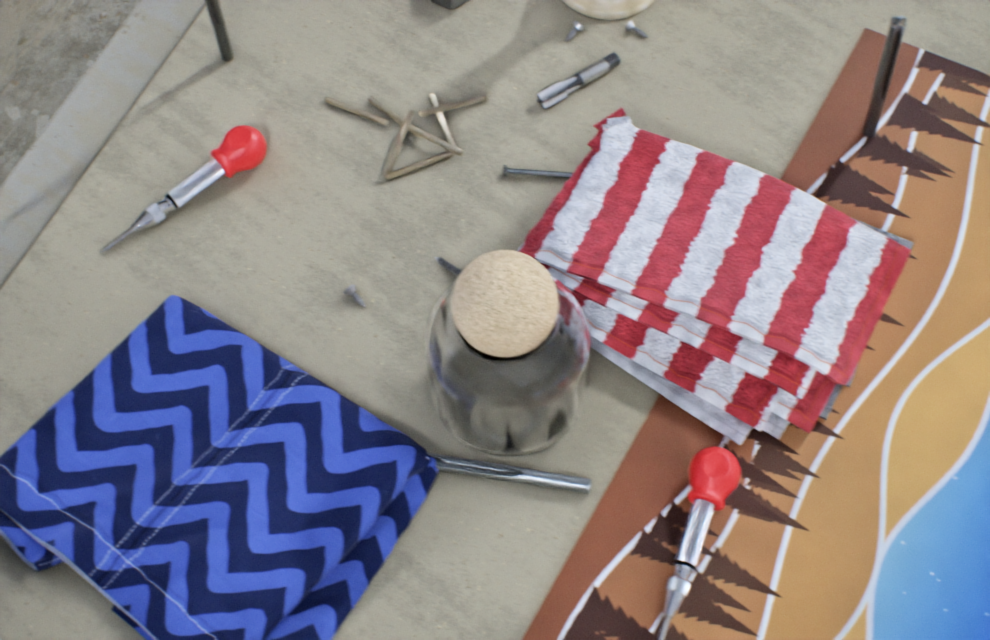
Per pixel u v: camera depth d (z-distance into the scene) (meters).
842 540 0.988
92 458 1.024
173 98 1.176
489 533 1.001
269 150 1.150
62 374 1.065
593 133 1.149
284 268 1.101
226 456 1.016
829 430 1.025
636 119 1.154
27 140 2.280
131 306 1.090
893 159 1.126
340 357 1.065
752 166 1.131
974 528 0.989
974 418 1.026
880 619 0.962
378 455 1.005
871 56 1.171
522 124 1.155
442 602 0.979
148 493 1.004
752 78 1.169
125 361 1.047
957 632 0.957
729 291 1.030
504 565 0.990
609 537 0.993
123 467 1.021
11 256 1.134
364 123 1.160
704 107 1.158
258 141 1.125
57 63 2.347
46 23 2.385
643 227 1.060
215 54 1.195
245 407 1.034
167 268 1.104
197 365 1.052
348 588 0.979
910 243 1.079
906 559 0.980
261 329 1.078
